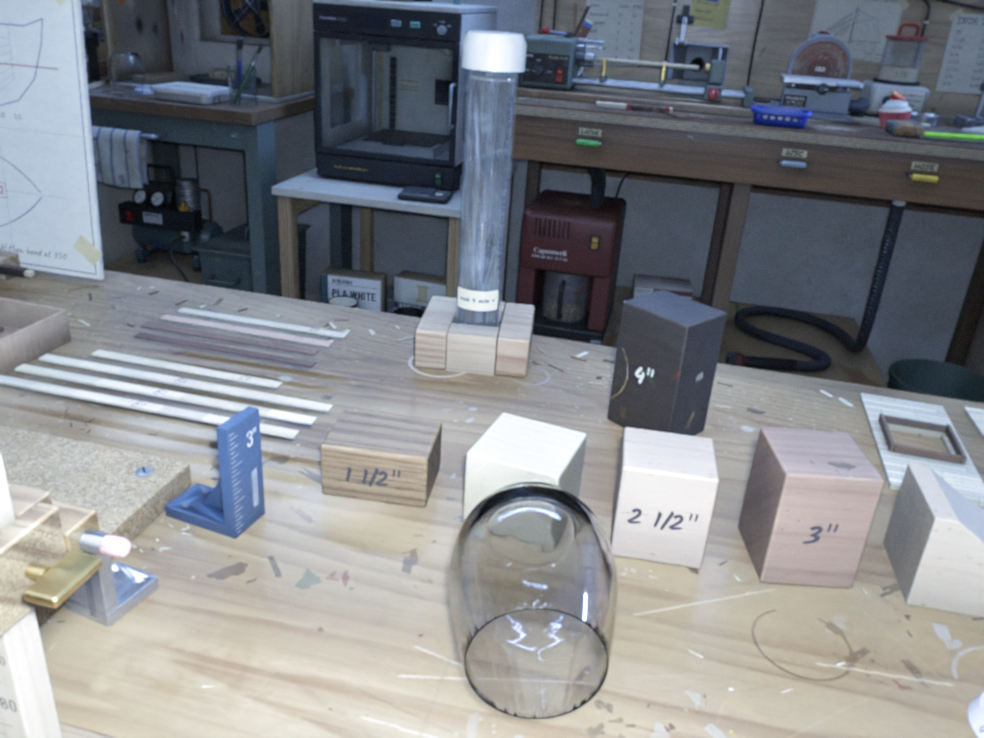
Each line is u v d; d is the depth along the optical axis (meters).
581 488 0.559
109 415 0.608
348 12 1.981
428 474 0.520
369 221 2.642
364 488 0.526
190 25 2.403
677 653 0.423
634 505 0.476
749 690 0.403
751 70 2.240
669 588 0.470
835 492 0.451
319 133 2.118
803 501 0.454
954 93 2.146
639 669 0.411
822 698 0.402
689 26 2.234
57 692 0.376
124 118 2.100
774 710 0.393
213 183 2.796
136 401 0.574
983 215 2.235
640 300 0.613
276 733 0.363
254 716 0.370
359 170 2.132
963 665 0.428
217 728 0.363
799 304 2.483
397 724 0.372
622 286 2.569
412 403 0.657
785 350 2.173
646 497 0.473
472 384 0.695
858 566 0.500
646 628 0.439
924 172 1.692
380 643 0.416
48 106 0.798
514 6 2.347
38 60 0.785
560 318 2.119
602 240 2.020
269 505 0.518
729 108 1.839
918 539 0.465
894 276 2.387
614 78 2.332
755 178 1.776
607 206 2.129
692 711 0.389
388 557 0.479
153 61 2.376
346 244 2.692
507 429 0.524
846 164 1.722
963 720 0.395
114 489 0.493
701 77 2.003
